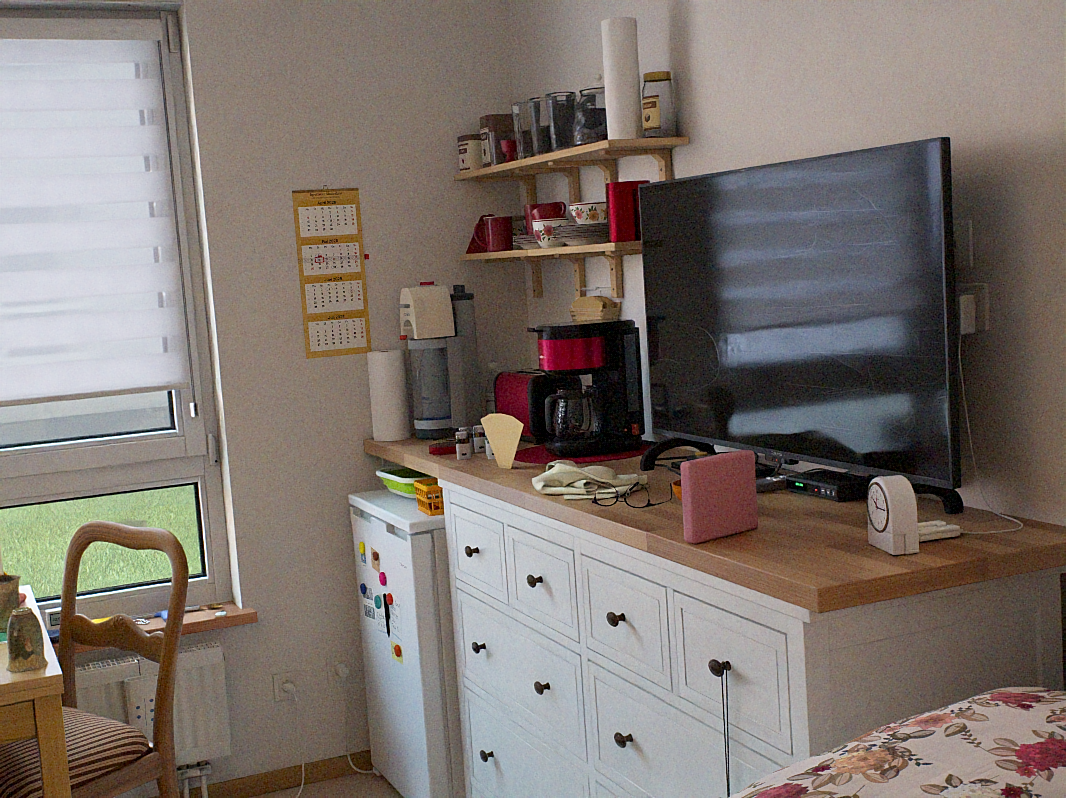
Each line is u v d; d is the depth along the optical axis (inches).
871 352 96.22
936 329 89.81
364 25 154.38
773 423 108.43
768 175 105.45
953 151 95.08
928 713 70.35
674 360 121.79
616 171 140.51
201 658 148.31
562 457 132.67
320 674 157.93
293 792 155.69
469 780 137.06
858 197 95.73
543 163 139.47
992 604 85.51
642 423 133.65
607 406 135.50
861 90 103.44
